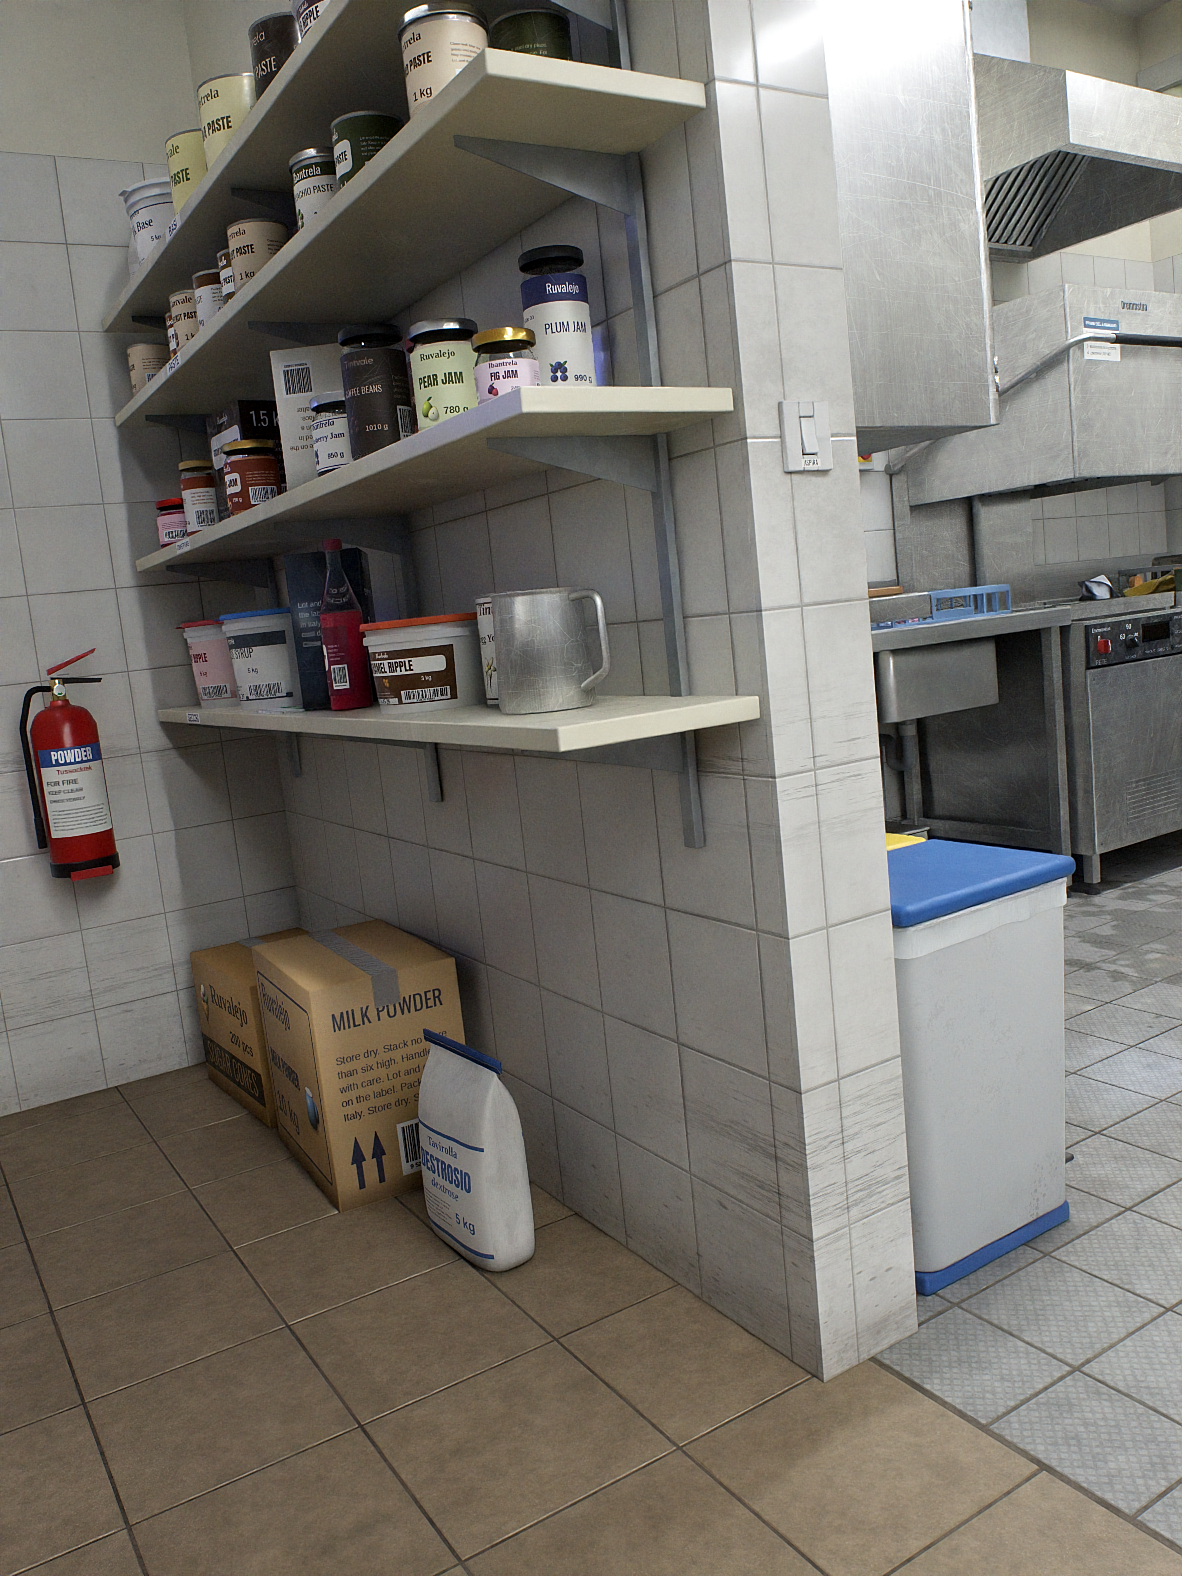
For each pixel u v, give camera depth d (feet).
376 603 7.952
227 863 10.130
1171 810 12.761
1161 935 10.779
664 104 4.423
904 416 5.284
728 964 5.275
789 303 4.699
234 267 6.603
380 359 5.559
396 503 6.622
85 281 9.272
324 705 7.052
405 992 7.271
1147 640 12.349
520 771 6.621
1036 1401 4.888
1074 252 15.235
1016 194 13.595
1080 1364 5.094
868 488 13.587
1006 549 14.393
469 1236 6.365
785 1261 5.261
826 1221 5.102
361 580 6.978
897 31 5.135
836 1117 5.093
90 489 9.392
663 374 5.005
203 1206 7.471
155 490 9.645
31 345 9.106
